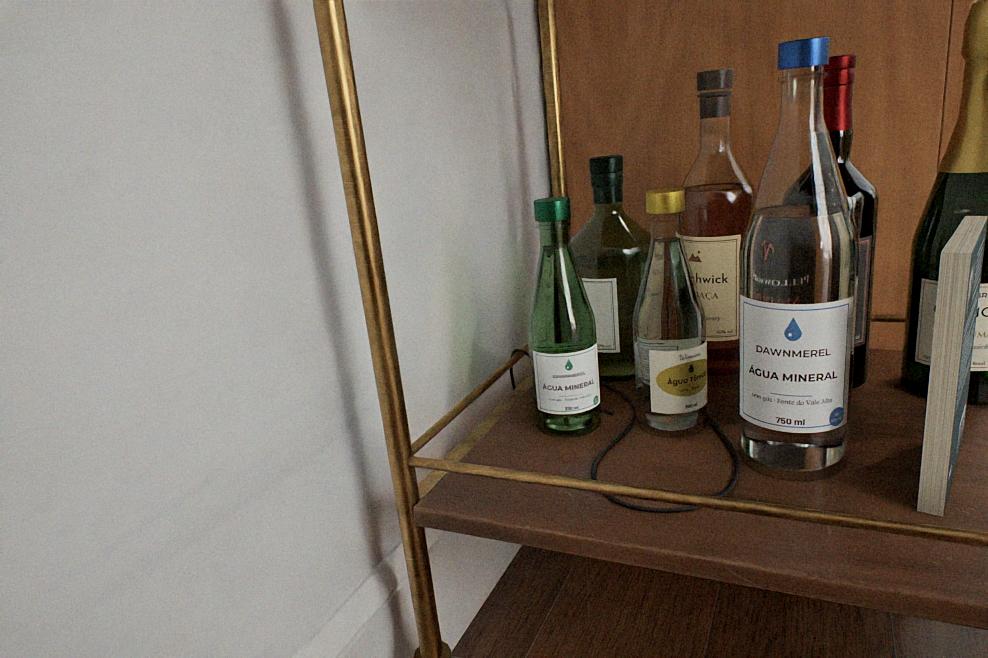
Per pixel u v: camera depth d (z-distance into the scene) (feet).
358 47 1.827
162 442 1.323
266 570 1.589
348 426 1.849
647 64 2.745
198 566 1.412
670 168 2.834
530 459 1.895
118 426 1.238
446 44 2.246
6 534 1.072
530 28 2.869
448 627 2.303
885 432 1.834
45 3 1.096
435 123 2.201
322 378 1.744
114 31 1.203
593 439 1.970
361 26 1.836
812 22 2.469
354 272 1.848
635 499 1.650
